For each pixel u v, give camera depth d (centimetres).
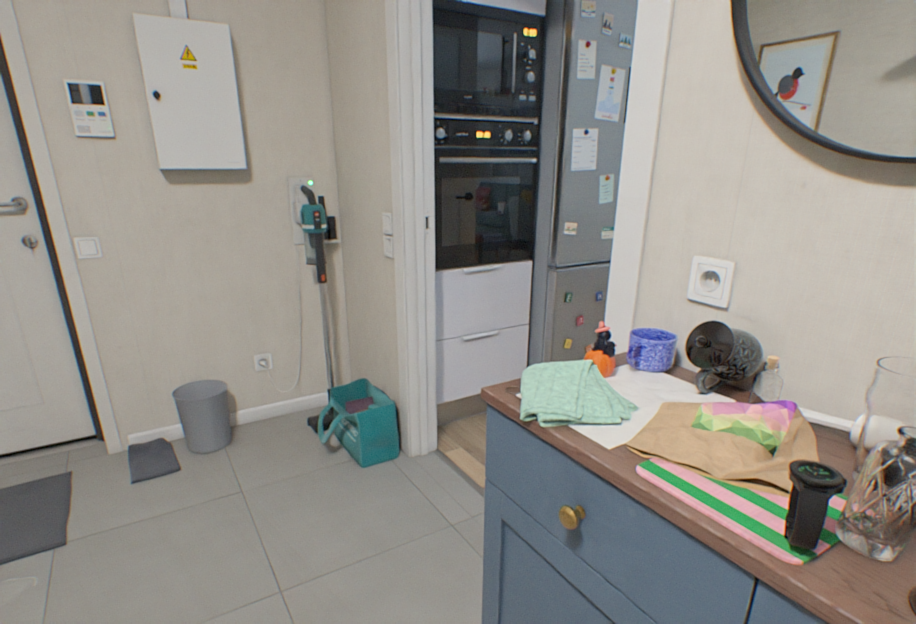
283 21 219.8
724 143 89.4
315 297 262.0
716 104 89.4
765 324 88.9
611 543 71.8
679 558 62.2
